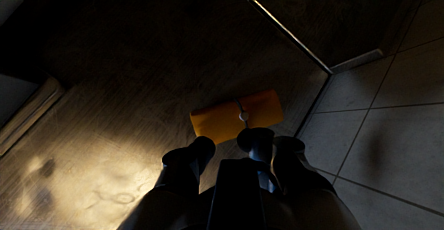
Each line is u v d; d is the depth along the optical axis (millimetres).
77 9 224
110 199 218
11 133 186
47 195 202
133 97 234
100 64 226
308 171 85
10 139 188
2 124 191
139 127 233
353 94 253
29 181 198
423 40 209
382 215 136
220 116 222
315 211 61
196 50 261
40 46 211
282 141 116
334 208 61
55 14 217
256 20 293
